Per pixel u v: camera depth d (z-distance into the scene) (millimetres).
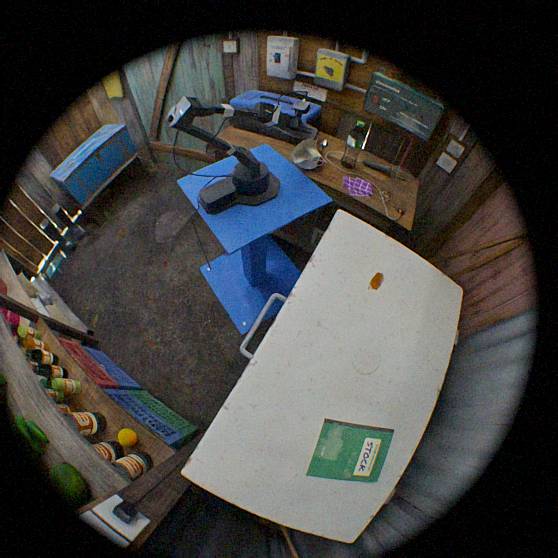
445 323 633
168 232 1742
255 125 942
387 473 498
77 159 1259
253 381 589
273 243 1690
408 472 578
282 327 632
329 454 517
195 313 1543
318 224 1286
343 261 694
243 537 860
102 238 1748
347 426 540
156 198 1866
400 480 587
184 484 544
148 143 1765
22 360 469
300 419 559
